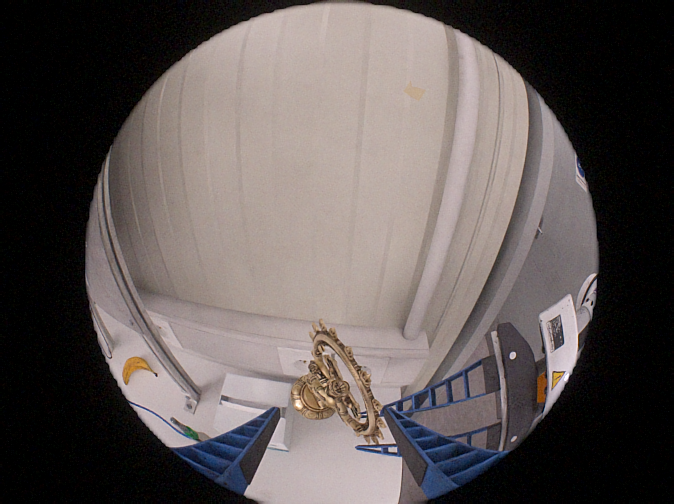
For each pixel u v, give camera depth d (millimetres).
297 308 396
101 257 191
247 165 270
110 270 200
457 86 198
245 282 374
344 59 196
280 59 195
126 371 369
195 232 328
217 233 326
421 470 65
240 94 219
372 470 332
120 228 332
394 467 335
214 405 415
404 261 331
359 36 176
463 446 71
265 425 108
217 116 234
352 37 177
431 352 445
